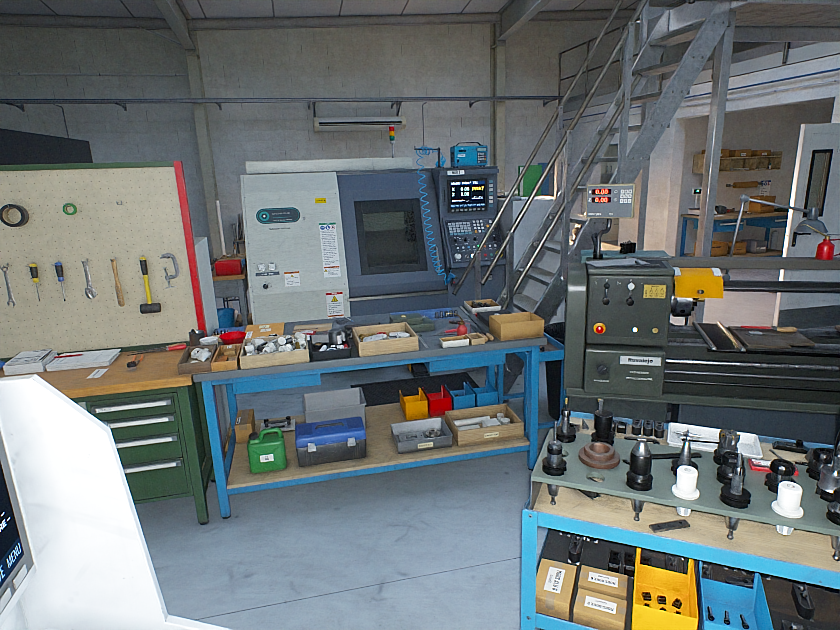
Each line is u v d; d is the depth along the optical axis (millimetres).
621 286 2936
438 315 3684
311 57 11100
